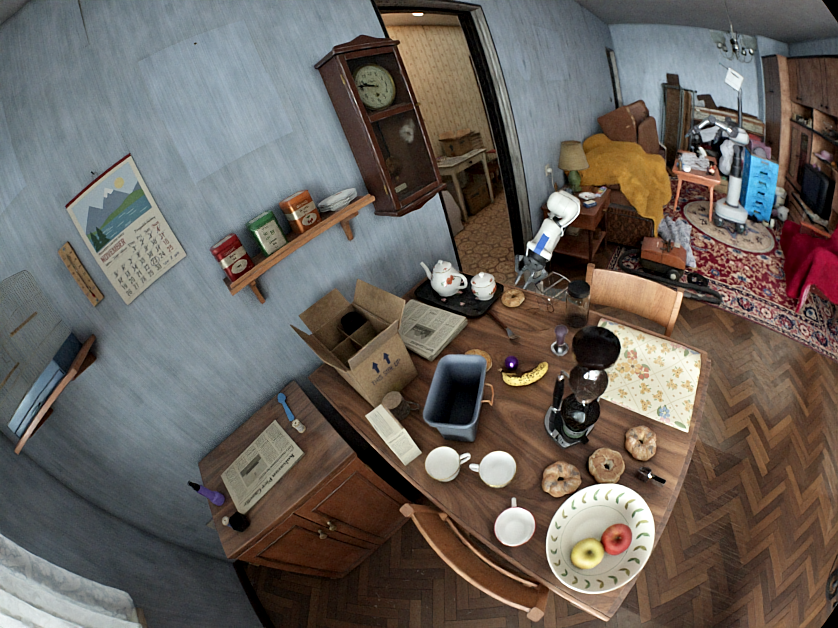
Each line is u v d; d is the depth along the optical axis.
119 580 0.396
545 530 0.477
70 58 0.218
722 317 1.247
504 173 1.872
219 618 0.640
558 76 1.793
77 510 0.454
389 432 0.650
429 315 1.127
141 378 0.700
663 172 1.894
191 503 0.894
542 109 1.734
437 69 2.954
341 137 0.931
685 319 1.402
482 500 0.585
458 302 1.158
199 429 0.879
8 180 0.222
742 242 1.542
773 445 0.558
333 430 0.842
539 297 1.030
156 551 0.698
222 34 0.519
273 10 0.570
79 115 0.339
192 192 0.678
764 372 0.831
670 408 0.535
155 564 0.628
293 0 0.587
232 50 0.568
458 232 3.291
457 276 1.129
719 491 0.645
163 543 0.781
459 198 3.240
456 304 1.153
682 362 0.590
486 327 1.010
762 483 0.493
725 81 0.916
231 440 0.921
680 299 0.681
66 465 0.487
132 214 0.570
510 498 0.565
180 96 0.537
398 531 1.180
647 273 1.782
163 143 0.564
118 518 0.642
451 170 3.032
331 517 0.800
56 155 0.332
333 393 1.004
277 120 0.766
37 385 0.323
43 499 0.322
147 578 0.525
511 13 1.227
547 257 0.859
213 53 0.535
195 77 0.539
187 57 0.490
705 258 1.653
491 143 4.031
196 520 0.919
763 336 0.959
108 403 0.621
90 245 0.499
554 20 1.564
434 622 0.782
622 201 1.906
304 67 0.740
